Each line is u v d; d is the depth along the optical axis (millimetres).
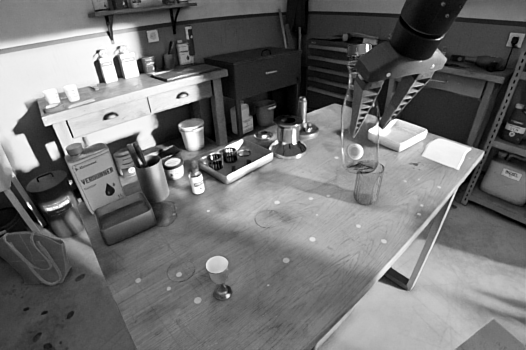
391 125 1086
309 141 1026
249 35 2543
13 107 1620
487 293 1306
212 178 848
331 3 2484
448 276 1414
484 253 1520
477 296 1298
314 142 1017
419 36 289
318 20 2671
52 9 1547
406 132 1060
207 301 502
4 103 1581
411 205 697
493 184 1774
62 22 1609
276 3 2576
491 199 1774
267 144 1019
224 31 2366
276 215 695
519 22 1529
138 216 638
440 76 1744
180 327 460
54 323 1286
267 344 431
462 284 1364
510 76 1536
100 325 1280
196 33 2215
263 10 2521
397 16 2088
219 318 473
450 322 1203
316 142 1017
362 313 1285
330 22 2579
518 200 1681
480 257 1499
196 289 525
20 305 1370
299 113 1038
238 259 584
